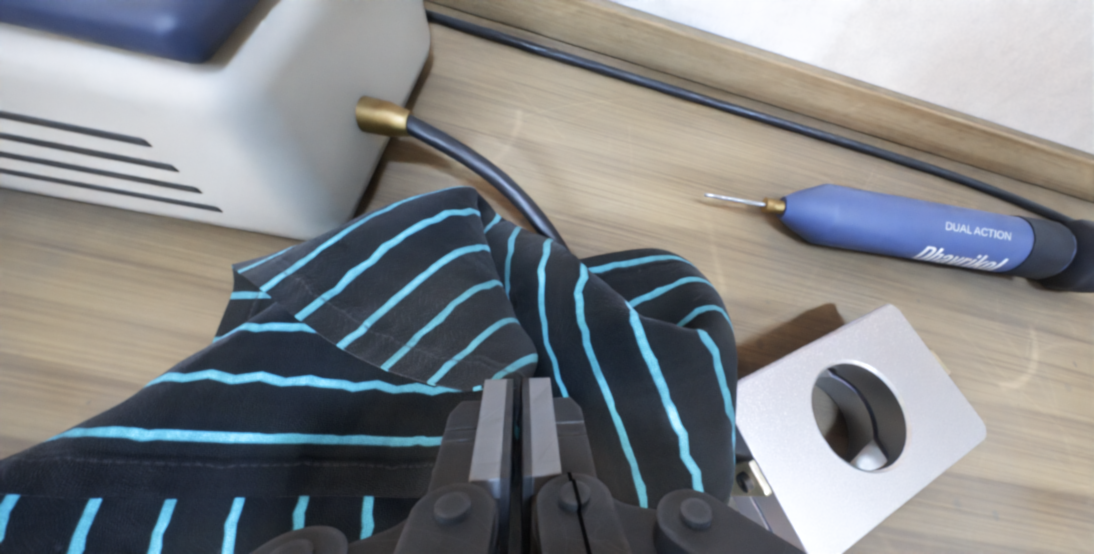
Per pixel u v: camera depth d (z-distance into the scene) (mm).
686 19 262
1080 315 265
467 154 177
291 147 135
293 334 153
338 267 145
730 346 142
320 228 165
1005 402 225
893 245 229
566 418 96
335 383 154
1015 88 266
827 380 196
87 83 108
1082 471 216
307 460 142
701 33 260
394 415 155
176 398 134
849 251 248
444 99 236
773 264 233
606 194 230
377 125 168
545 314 152
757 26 259
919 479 157
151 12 95
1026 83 263
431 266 150
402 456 148
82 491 116
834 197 219
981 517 194
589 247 214
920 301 243
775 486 145
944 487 197
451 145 175
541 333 154
